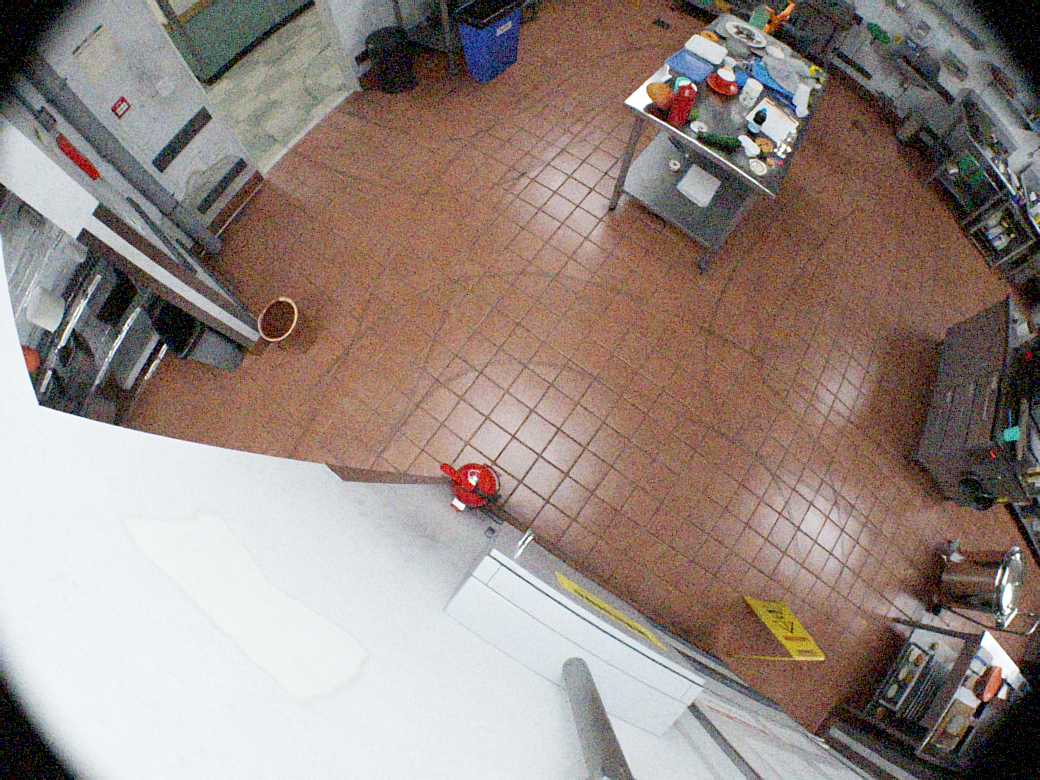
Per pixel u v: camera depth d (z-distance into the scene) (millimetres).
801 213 2603
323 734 185
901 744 1620
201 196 2241
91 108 1113
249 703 167
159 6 1795
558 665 504
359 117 2761
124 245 1153
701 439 2282
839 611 2039
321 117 2774
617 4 3116
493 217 2555
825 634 2011
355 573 451
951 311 2475
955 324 2147
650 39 2985
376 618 385
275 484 509
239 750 129
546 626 517
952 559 1892
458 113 2747
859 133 2845
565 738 358
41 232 1221
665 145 2393
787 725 968
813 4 2205
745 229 2557
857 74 2817
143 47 1151
